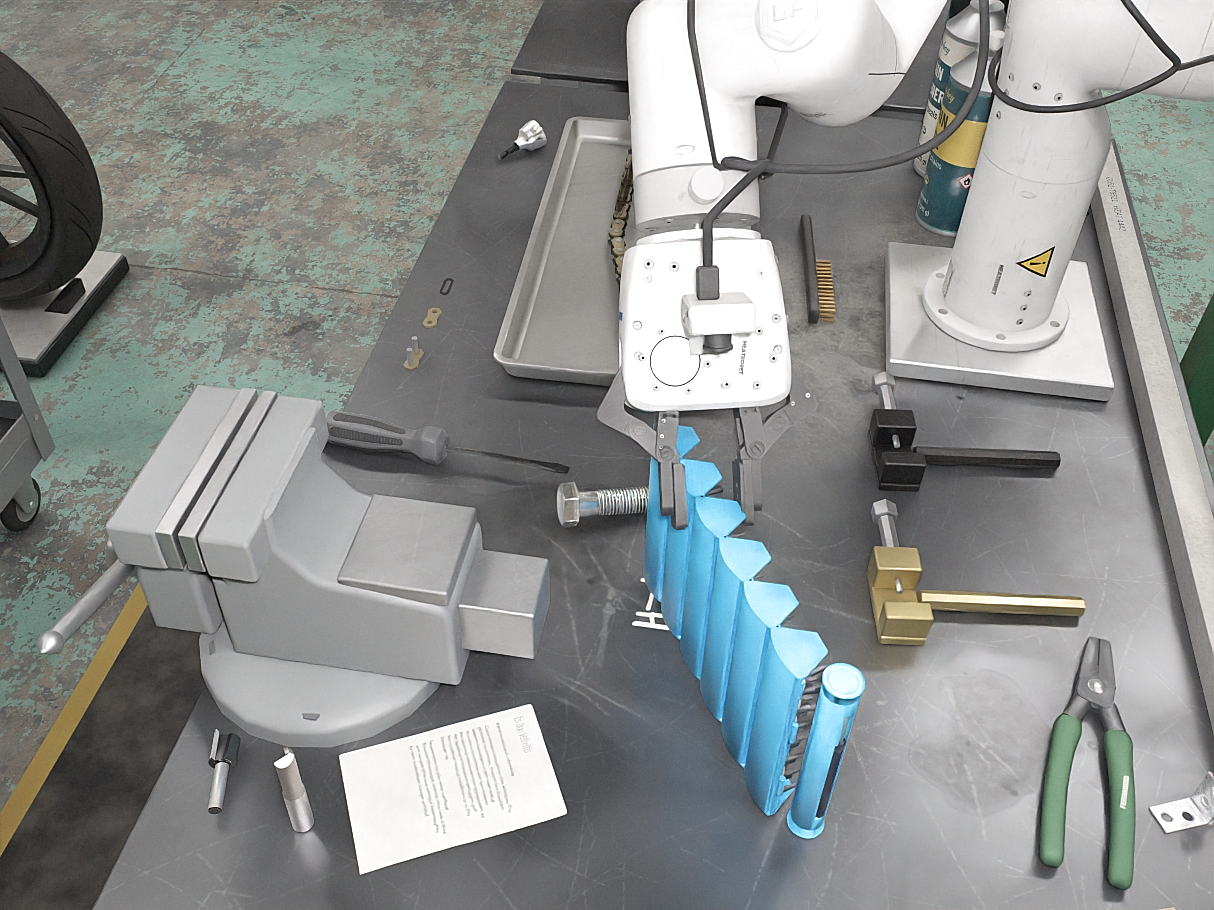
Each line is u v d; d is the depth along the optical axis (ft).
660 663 2.614
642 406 2.285
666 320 2.262
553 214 3.874
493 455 3.005
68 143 7.127
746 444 2.309
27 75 6.995
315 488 2.379
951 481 3.050
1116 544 2.904
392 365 3.336
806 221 3.830
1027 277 3.223
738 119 2.239
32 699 5.978
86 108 10.331
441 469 3.039
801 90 2.140
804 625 2.700
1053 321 3.396
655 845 2.303
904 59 2.375
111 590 2.402
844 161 4.207
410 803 2.354
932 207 3.835
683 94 2.213
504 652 2.435
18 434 6.316
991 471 3.080
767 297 2.276
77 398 7.616
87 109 10.319
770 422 2.328
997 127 3.043
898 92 4.591
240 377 7.803
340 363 7.931
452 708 2.518
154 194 9.375
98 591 2.371
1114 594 2.789
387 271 8.706
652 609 2.724
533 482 3.013
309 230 9.068
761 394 2.285
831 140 4.313
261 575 2.302
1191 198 9.666
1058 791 2.364
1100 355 3.337
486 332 3.455
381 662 2.440
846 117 2.353
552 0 5.137
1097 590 2.797
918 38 2.370
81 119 10.192
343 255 8.839
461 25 11.731
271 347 8.036
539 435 3.141
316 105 10.487
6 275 7.768
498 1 12.157
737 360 2.272
